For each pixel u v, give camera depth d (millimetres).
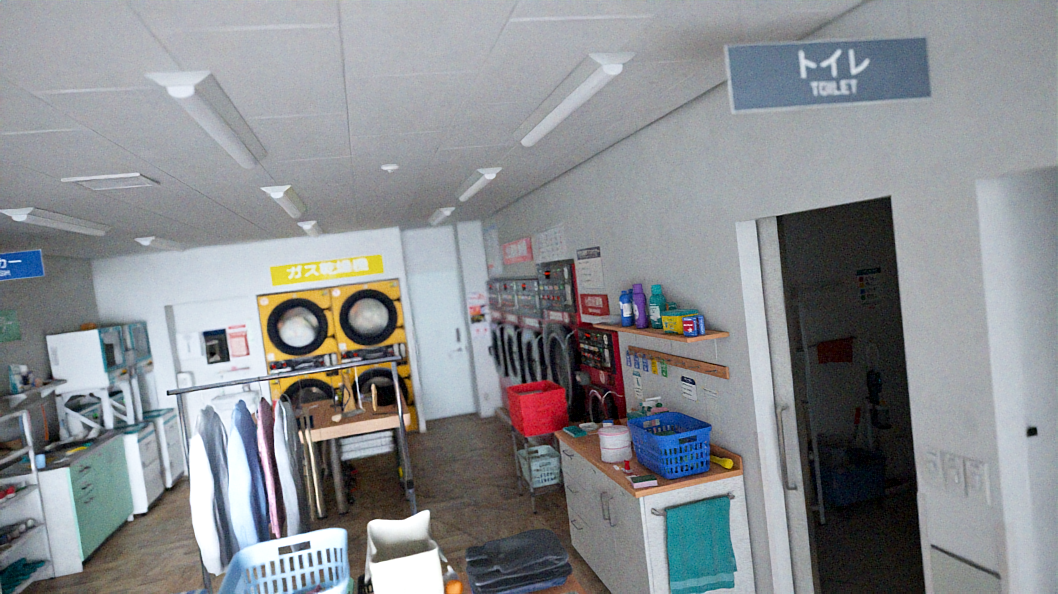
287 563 2395
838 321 4860
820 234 4805
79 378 6247
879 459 4508
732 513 3165
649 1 1873
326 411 6433
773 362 3020
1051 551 1964
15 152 2639
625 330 3806
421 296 9117
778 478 3050
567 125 3433
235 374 8253
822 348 4735
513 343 7781
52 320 6433
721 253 3112
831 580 3698
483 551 2504
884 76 1811
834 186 2329
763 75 1721
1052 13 1555
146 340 7592
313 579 4537
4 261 4270
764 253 2976
